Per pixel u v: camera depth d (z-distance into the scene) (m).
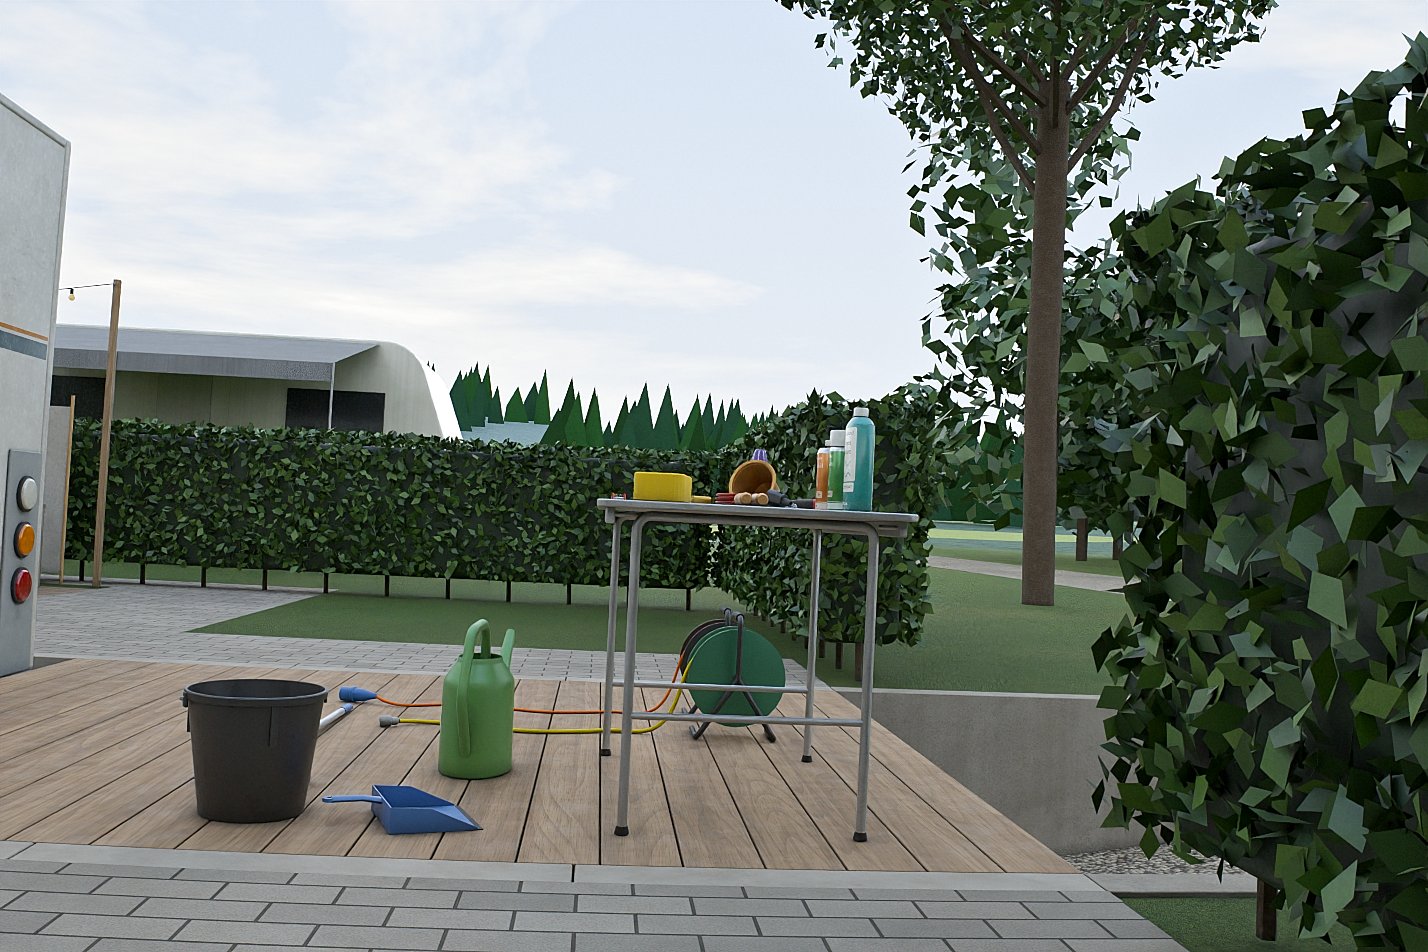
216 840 2.320
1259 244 1.876
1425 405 1.274
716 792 2.997
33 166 4.382
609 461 9.060
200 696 2.439
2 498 4.298
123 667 4.565
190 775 2.854
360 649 5.595
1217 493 1.833
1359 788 1.407
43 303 4.537
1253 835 1.708
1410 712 1.339
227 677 4.474
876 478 5.402
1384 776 1.476
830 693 4.914
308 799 2.695
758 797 2.963
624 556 8.973
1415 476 1.452
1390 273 1.419
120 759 2.975
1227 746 1.803
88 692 3.943
